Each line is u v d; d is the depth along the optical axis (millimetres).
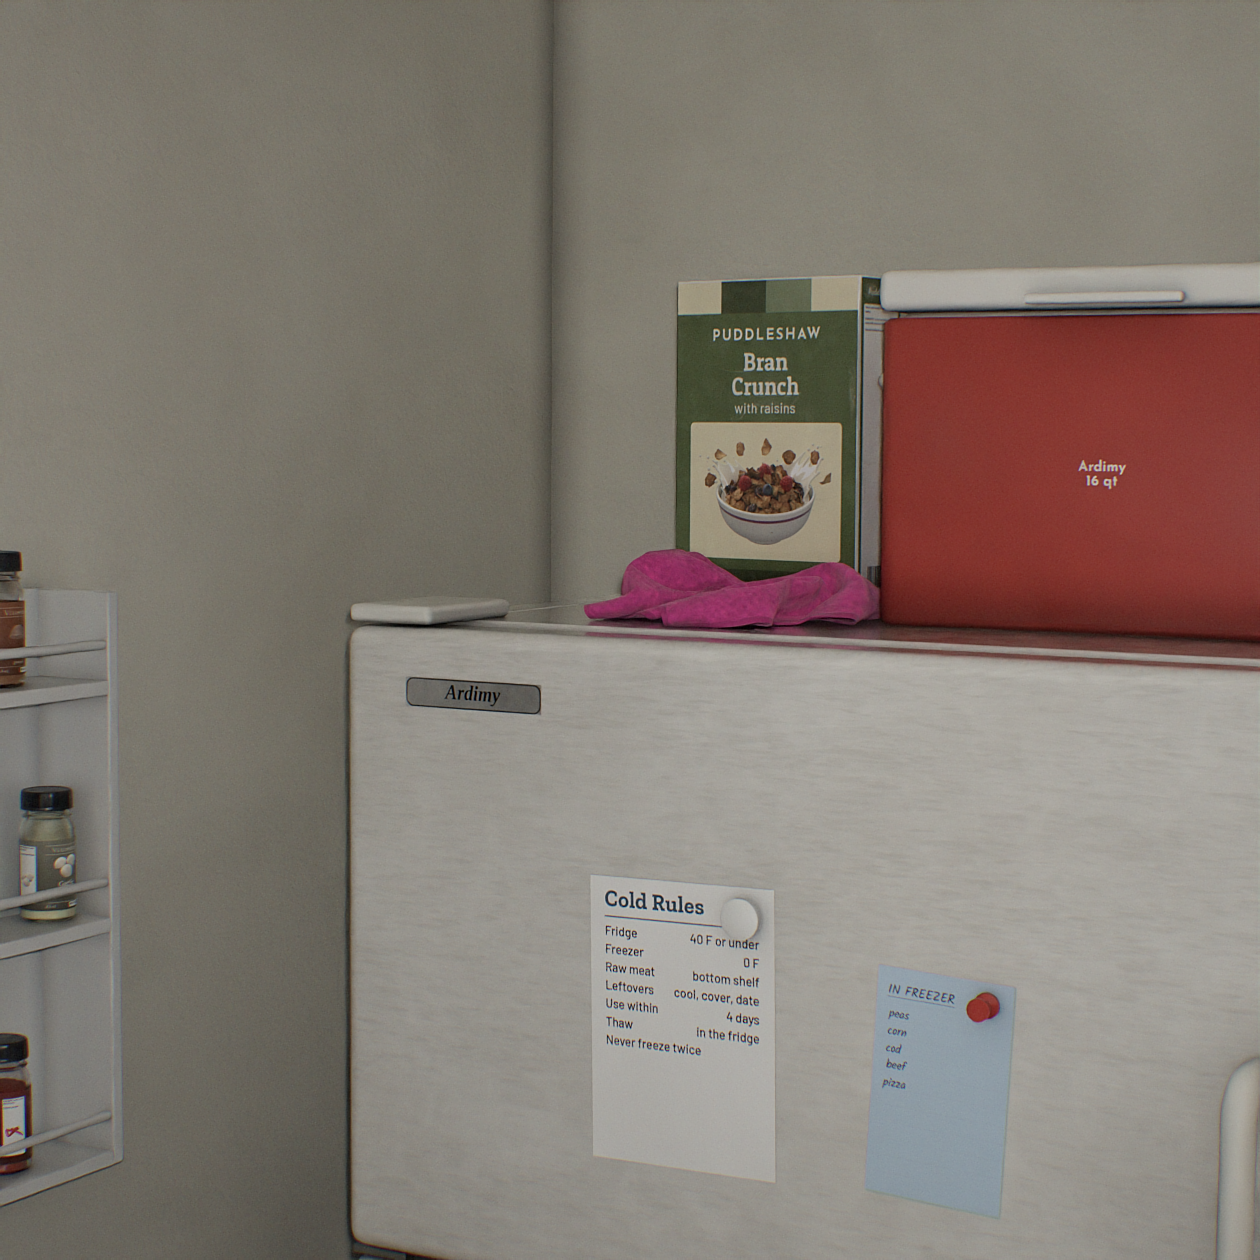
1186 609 1824
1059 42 2384
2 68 1951
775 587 1910
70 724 1997
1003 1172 1693
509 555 2627
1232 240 2315
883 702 1715
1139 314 1829
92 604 1977
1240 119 2303
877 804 1722
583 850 1841
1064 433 1858
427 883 1911
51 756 2009
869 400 2114
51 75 1999
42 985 2030
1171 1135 1633
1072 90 2381
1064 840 1657
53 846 1957
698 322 2197
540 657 1849
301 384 2303
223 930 2239
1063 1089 1668
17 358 1980
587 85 2640
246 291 2227
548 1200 1876
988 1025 1692
